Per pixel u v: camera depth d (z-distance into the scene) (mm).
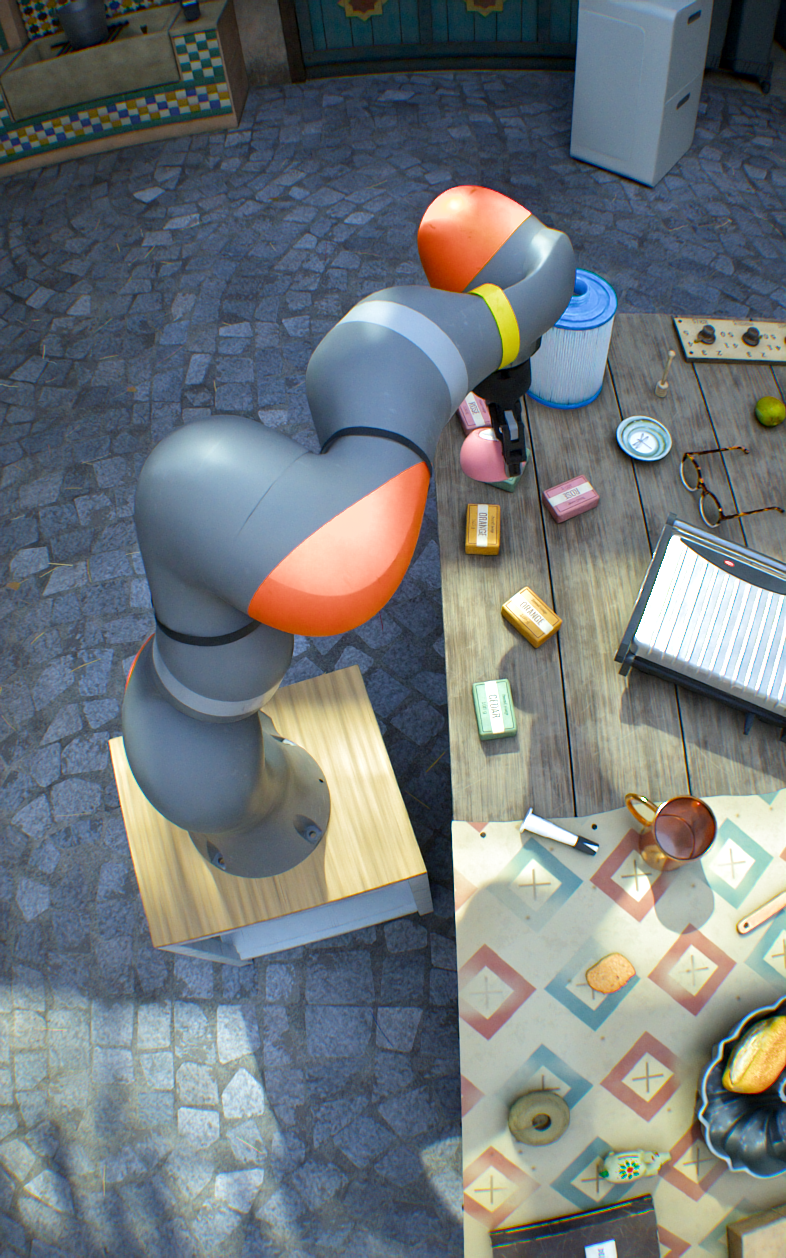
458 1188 1467
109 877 1847
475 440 1037
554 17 3141
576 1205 833
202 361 2584
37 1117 1560
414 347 674
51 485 2398
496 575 1263
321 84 3487
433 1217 1435
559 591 1244
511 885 1051
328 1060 1632
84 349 2671
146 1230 1425
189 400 2510
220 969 1739
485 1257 806
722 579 1126
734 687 1061
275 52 3350
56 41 3038
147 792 920
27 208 3192
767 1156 806
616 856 1056
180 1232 1424
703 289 2621
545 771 1120
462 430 1395
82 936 1781
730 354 1430
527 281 734
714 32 3088
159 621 717
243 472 594
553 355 1298
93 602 2197
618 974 977
